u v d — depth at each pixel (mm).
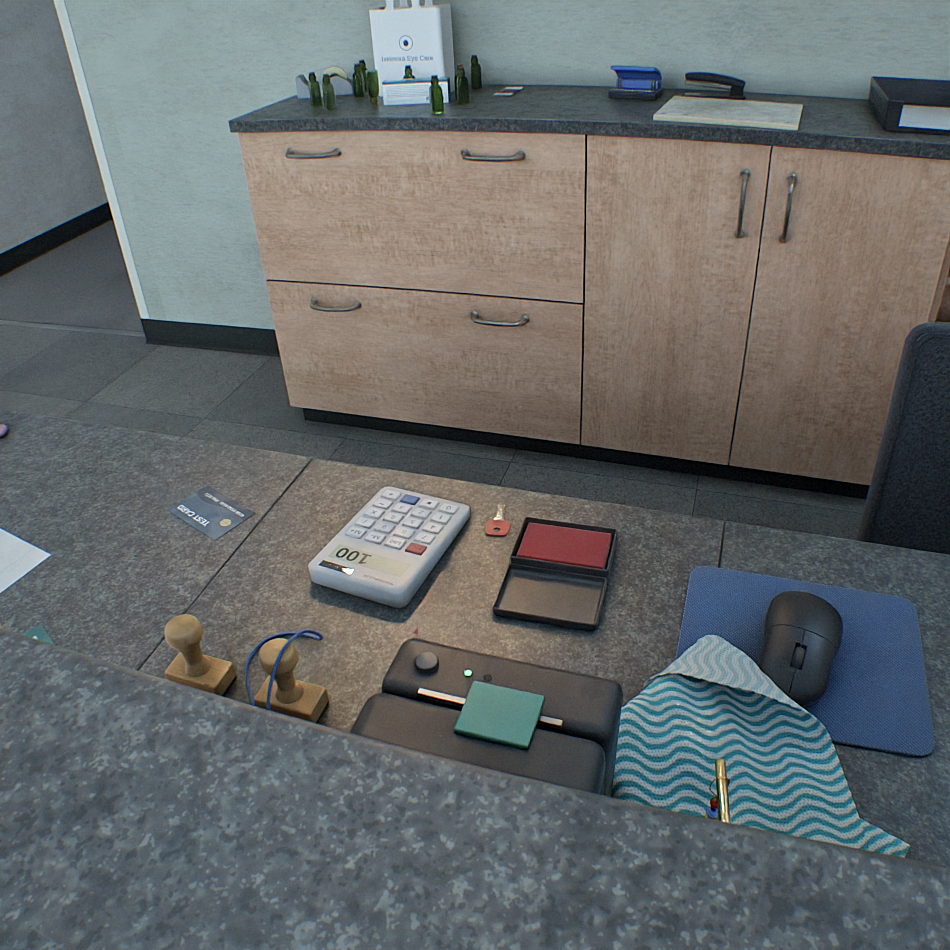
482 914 152
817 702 576
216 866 161
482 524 775
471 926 150
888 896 148
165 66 2247
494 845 164
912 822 492
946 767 523
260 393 2540
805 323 1683
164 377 2675
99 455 912
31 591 720
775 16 1711
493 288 1875
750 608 660
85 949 147
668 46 1824
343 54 2075
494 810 171
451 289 1911
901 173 1445
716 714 550
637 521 768
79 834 168
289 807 173
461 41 1965
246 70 2182
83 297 3368
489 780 178
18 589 723
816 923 145
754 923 146
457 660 471
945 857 470
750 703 569
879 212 1500
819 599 621
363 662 637
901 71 1692
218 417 2429
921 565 693
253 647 655
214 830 169
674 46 1819
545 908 152
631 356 1866
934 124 1488
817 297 1641
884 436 821
